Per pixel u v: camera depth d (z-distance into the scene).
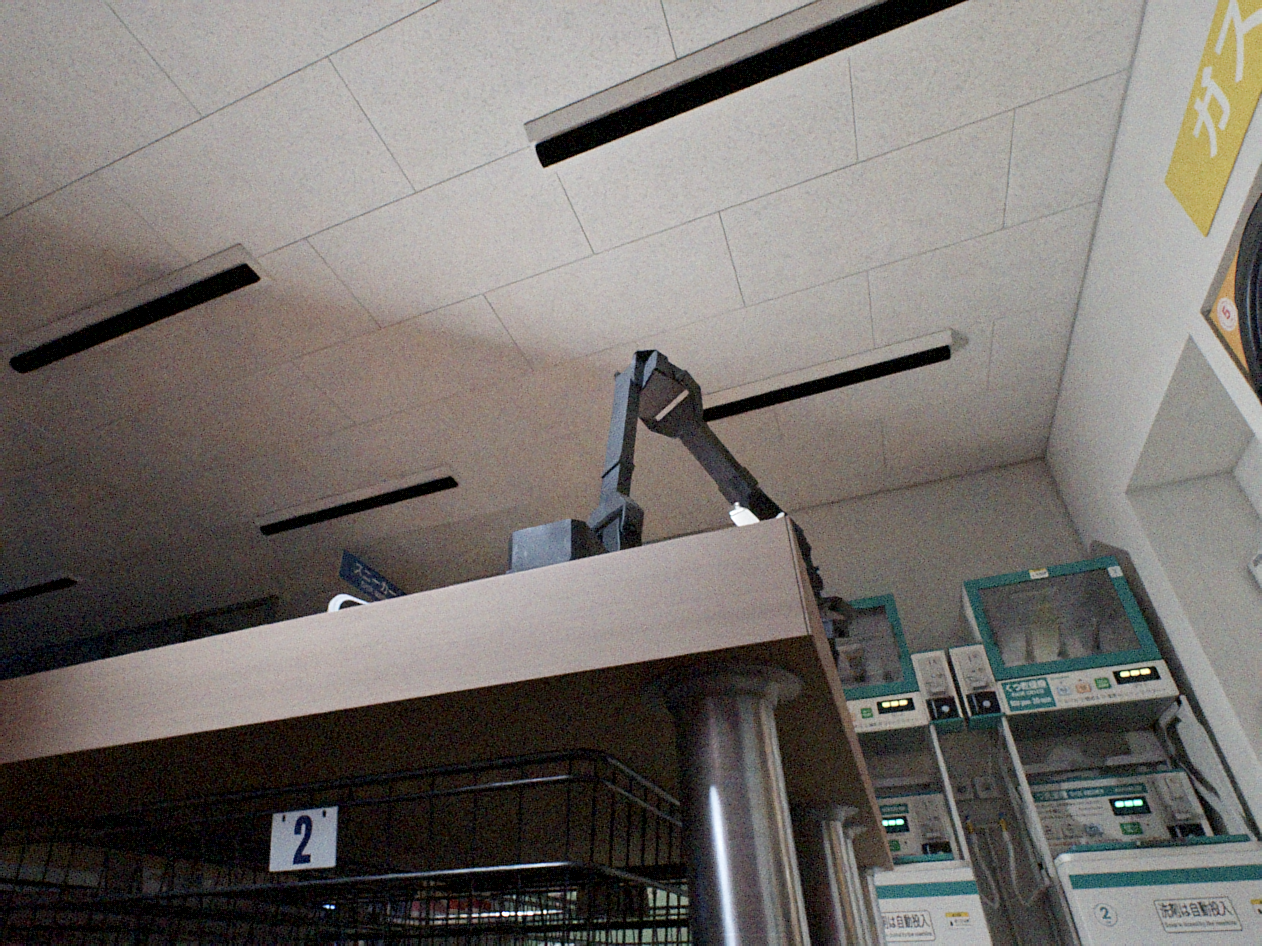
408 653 0.622
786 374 3.119
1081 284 2.746
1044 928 2.768
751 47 2.001
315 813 0.621
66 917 0.844
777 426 3.425
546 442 3.496
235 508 3.932
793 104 2.163
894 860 2.486
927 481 3.830
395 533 4.178
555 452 3.563
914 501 3.807
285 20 1.951
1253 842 2.196
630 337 2.935
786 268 2.663
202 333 2.877
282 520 3.973
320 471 3.662
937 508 3.742
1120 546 2.955
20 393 3.148
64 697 0.763
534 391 3.192
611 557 0.593
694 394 1.041
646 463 3.653
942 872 2.447
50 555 4.326
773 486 3.845
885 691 2.946
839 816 1.009
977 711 2.770
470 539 4.249
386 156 2.276
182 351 2.956
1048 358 3.079
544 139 2.201
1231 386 1.958
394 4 1.924
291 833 0.624
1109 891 2.264
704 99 2.076
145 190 2.358
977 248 2.605
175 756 0.736
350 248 2.557
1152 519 2.718
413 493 3.719
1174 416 2.419
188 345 2.929
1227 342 1.959
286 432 3.400
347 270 2.635
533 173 2.332
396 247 2.557
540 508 3.984
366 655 0.638
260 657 0.686
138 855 0.688
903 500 3.833
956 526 3.659
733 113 2.183
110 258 2.575
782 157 2.302
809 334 2.938
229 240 2.521
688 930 0.736
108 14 1.931
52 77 2.062
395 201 2.408
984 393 3.258
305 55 2.025
